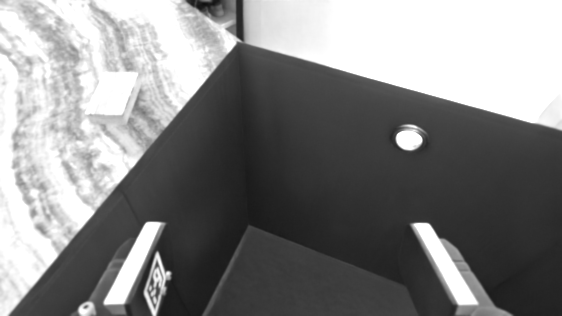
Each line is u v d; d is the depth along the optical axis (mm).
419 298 116
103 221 203
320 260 514
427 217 368
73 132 652
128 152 628
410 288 124
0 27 841
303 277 497
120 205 213
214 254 423
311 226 472
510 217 323
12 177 589
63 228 537
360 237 445
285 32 1399
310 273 501
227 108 319
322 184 396
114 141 642
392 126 300
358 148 334
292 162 387
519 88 878
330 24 1209
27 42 810
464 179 312
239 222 484
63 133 650
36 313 176
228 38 842
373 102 289
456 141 286
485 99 956
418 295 117
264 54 296
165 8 913
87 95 712
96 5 911
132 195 222
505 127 261
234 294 480
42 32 834
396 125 298
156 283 114
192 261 360
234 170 393
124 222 223
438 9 918
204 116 281
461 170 306
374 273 501
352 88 287
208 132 297
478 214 336
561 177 273
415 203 359
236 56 302
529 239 335
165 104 703
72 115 677
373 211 396
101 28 851
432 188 335
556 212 299
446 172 314
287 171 403
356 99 294
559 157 262
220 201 382
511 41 834
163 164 245
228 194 400
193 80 748
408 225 126
